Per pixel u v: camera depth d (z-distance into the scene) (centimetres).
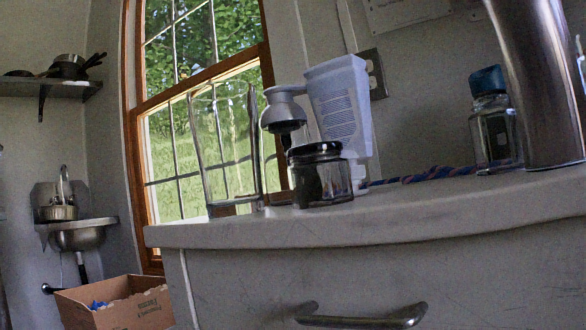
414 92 74.5
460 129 68.7
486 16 61.6
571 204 15.9
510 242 20.2
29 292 129.7
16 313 120.7
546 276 18.1
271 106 48.5
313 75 43.1
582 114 20.3
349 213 25.9
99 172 164.5
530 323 18.6
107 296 109.4
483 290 21.3
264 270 33.4
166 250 42.2
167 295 102.7
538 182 17.6
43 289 136.7
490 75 51.6
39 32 151.2
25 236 136.1
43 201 146.9
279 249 32.3
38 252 141.0
